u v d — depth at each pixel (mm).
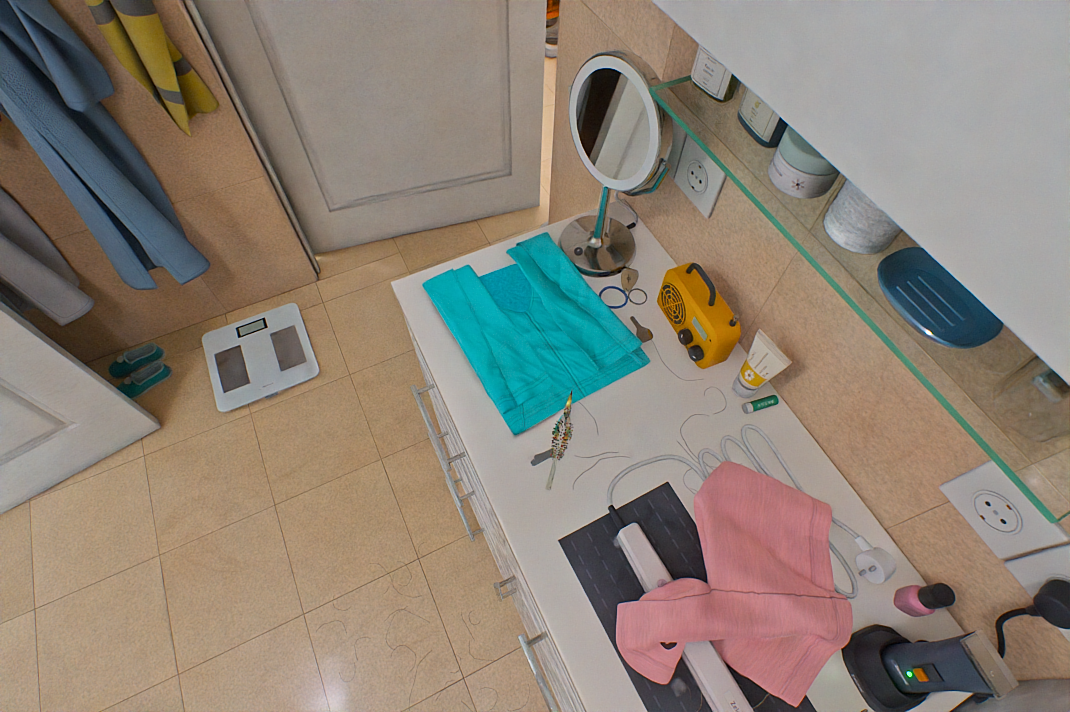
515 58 1562
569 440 745
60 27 982
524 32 1507
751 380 743
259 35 1320
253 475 1548
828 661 616
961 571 610
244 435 1608
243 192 1513
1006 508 521
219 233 1579
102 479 1533
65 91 1028
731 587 621
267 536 1466
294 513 1497
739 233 738
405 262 1943
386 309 1841
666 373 799
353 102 1528
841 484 720
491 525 934
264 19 1295
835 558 673
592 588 649
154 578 1406
